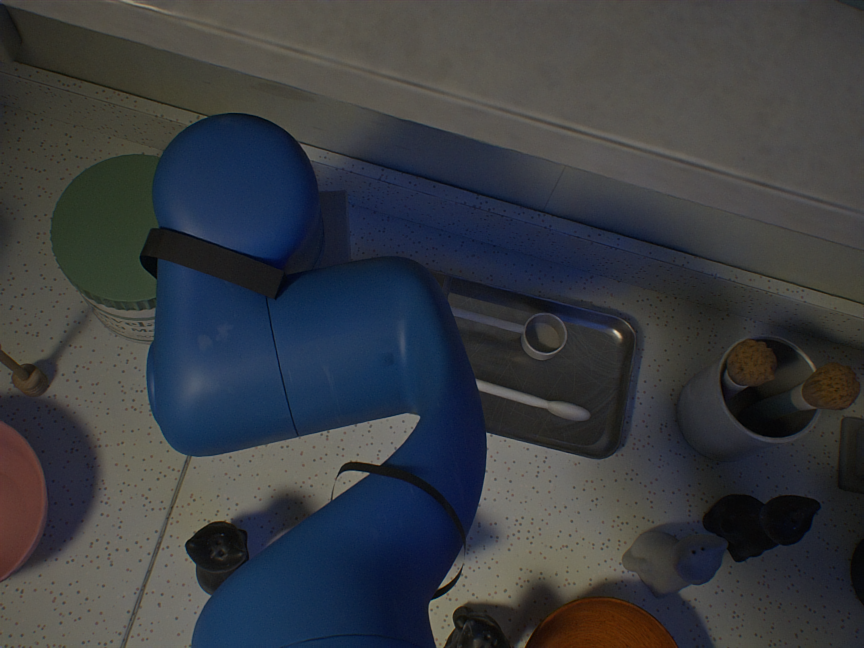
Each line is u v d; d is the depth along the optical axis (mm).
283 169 438
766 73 264
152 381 437
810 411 719
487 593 740
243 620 318
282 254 444
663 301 828
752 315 821
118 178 699
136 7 254
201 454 446
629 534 764
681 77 261
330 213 587
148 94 776
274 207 435
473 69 256
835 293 781
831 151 258
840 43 269
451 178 772
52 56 760
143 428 755
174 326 428
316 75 260
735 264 780
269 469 754
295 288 441
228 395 425
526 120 254
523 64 257
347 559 332
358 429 770
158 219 441
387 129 728
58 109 806
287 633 309
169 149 440
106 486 739
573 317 811
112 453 747
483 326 804
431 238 827
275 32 253
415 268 448
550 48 260
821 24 270
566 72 258
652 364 810
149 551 727
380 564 337
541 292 821
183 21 254
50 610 708
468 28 259
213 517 739
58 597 711
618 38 263
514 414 783
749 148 256
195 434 432
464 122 262
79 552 722
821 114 261
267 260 441
